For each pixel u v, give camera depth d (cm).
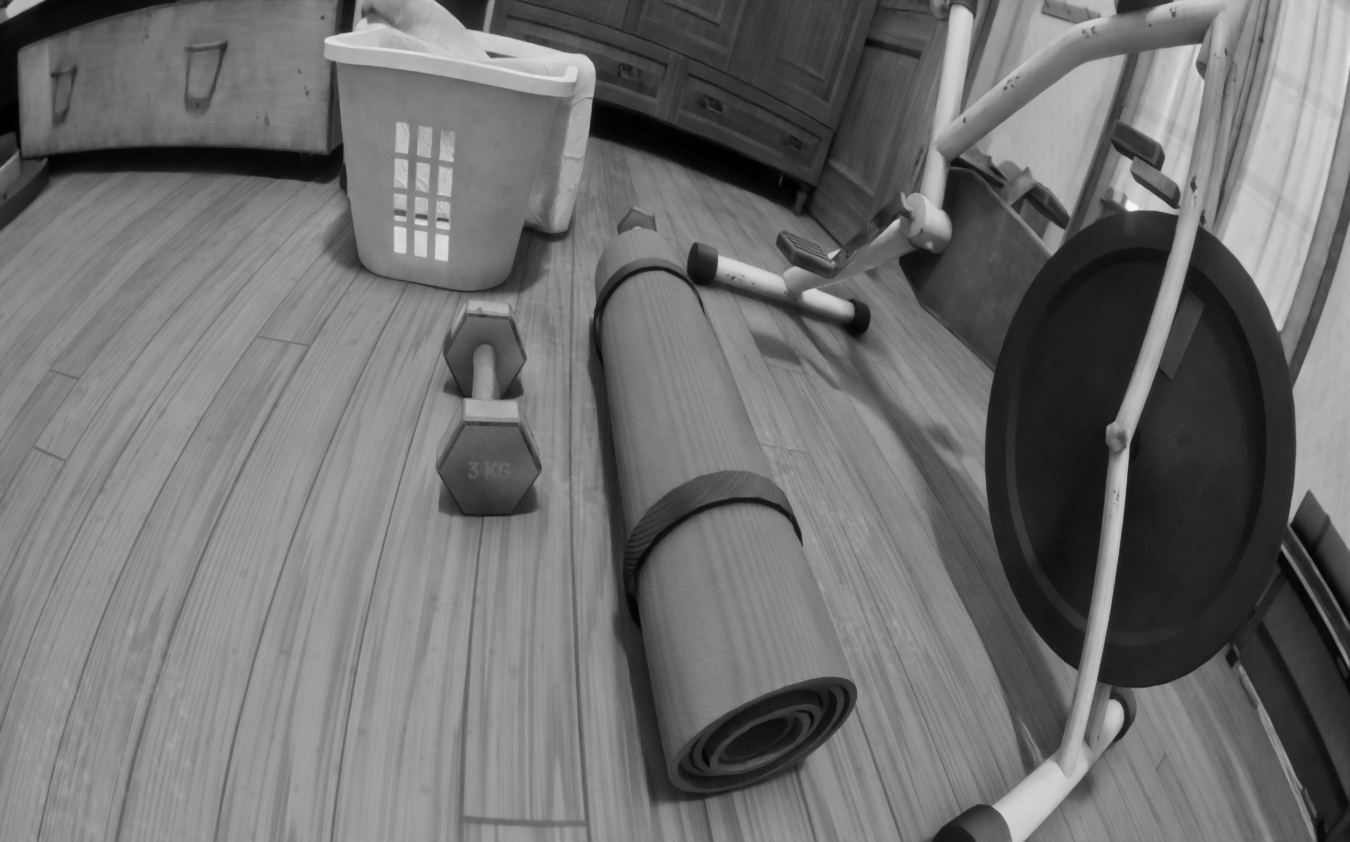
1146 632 32.5
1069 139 189.3
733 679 25.2
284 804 18.7
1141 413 35.1
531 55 90.8
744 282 101.6
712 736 27.3
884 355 115.8
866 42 180.6
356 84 44.1
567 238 92.1
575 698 33.6
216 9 45.1
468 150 53.5
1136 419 33.7
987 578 65.0
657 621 30.5
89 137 36.3
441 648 31.6
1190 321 30.1
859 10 157.5
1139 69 144.5
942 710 44.5
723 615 27.6
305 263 55.0
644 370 44.4
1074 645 40.1
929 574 60.4
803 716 28.3
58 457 16.5
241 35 50.6
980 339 62.2
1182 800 41.6
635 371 45.1
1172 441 31.9
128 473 22.7
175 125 50.5
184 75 47.1
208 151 67.0
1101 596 35.2
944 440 94.6
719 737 26.8
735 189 190.6
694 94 163.7
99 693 12.3
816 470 67.5
